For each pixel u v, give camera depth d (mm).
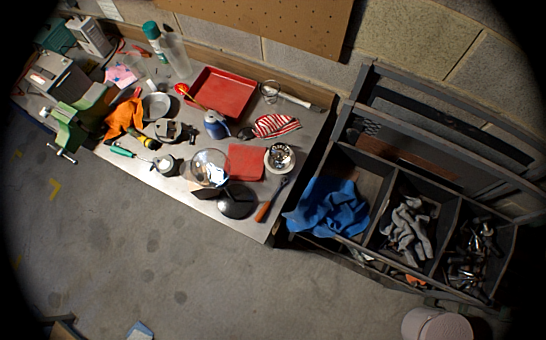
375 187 908
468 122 734
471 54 547
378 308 1541
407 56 651
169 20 966
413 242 801
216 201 886
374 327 1502
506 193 918
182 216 1783
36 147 2032
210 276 1639
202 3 776
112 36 1163
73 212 1812
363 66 715
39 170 1949
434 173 1000
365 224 855
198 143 967
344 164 942
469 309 1503
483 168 607
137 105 1035
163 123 920
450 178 979
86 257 1692
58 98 916
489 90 601
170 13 924
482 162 592
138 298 1595
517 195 888
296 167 922
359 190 906
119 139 986
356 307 1549
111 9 1045
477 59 549
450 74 632
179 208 1804
